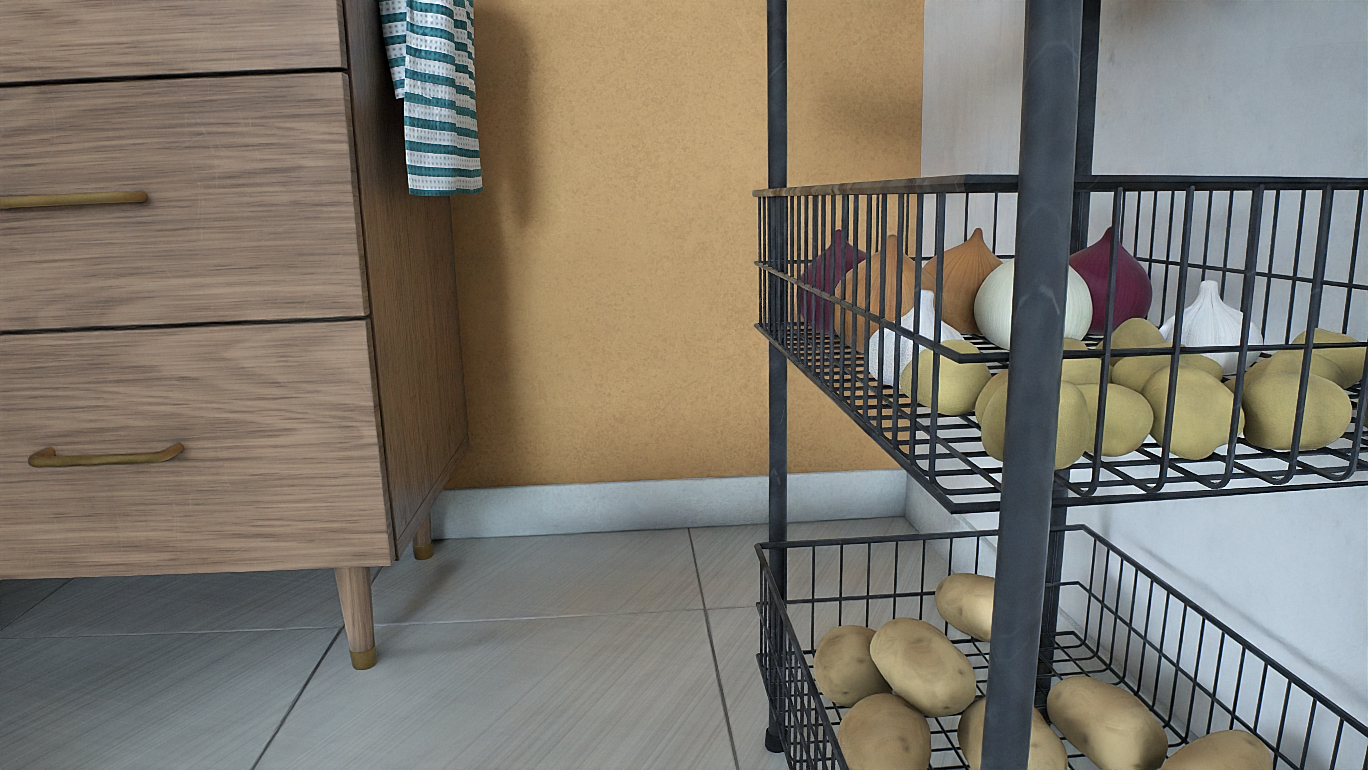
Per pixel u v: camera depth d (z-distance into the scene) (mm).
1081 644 766
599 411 1307
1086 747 584
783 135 675
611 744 811
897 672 618
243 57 740
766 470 1348
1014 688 280
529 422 1303
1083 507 839
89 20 723
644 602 1102
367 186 812
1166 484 703
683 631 1024
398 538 878
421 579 1181
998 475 1038
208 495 823
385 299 863
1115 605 786
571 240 1249
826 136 1244
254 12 733
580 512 1327
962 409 391
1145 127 710
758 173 1248
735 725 837
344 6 757
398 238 921
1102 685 608
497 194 1227
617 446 1321
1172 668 700
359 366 808
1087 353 275
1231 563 624
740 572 1184
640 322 1283
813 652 766
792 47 1214
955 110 1122
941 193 281
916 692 603
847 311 539
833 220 430
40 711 863
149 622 1061
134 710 868
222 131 752
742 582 1153
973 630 690
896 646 632
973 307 610
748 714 855
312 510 834
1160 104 687
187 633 1033
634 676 929
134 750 801
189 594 1140
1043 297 251
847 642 683
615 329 1282
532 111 1206
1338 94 506
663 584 1152
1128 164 738
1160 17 679
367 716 860
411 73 850
